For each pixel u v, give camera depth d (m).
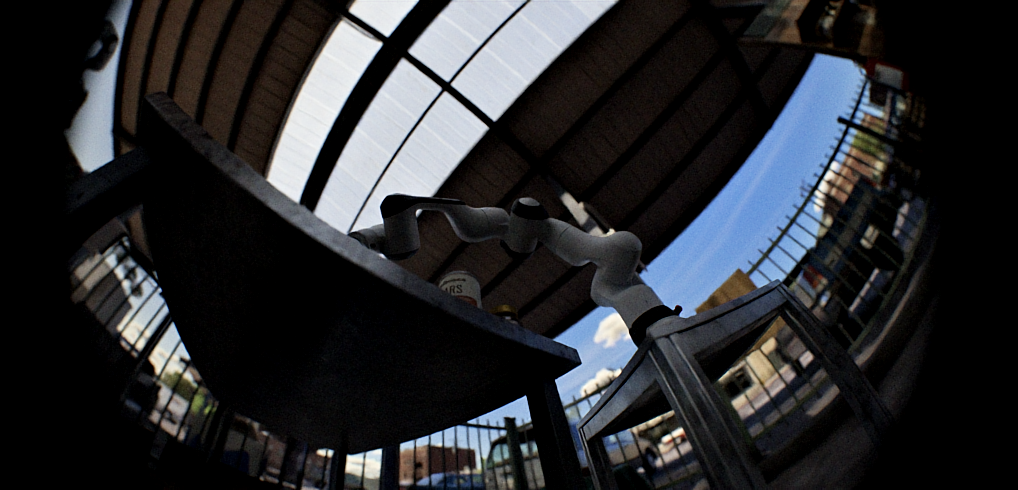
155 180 0.103
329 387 0.356
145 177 0.086
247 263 0.197
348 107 4.053
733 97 3.732
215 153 0.143
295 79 3.306
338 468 0.684
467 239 0.772
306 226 0.199
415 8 3.197
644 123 4.183
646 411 0.468
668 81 3.797
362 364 0.313
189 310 0.219
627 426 0.444
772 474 0.417
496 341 0.310
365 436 0.562
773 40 0.953
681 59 3.579
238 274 0.202
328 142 4.258
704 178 4.546
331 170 4.467
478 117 3.980
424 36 3.641
